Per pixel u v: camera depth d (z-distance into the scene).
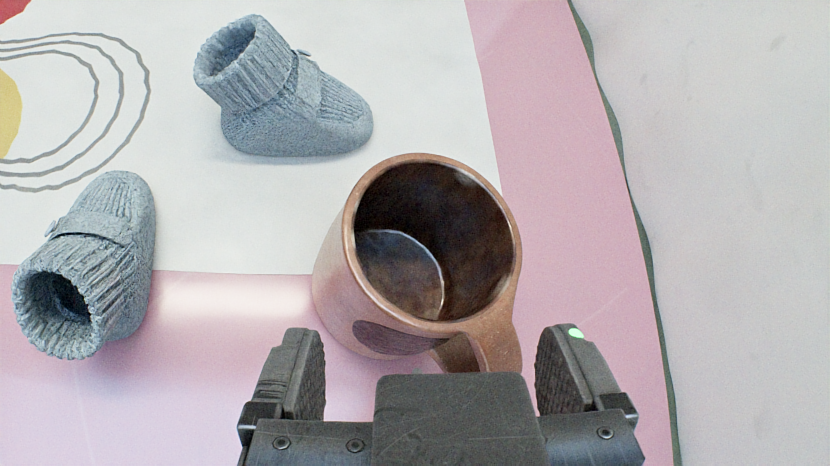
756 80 0.257
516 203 0.342
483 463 0.079
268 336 0.260
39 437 0.199
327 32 0.342
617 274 0.351
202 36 0.308
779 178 0.253
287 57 0.249
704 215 0.317
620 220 0.370
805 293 0.230
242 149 0.284
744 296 0.276
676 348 0.333
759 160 0.266
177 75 0.292
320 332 0.270
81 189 0.249
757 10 0.256
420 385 0.098
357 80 0.334
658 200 0.358
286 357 0.151
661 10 0.337
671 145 0.339
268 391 0.136
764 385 0.254
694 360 0.315
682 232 0.339
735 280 0.284
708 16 0.296
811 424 0.218
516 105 0.375
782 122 0.244
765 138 0.259
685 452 0.313
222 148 0.287
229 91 0.235
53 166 0.246
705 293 0.309
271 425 0.115
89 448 0.206
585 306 0.332
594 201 0.368
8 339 0.208
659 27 0.342
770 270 0.256
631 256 0.362
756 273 0.267
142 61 0.287
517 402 0.093
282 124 0.265
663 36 0.341
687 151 0.323
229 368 0.247
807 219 0.230
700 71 0.312
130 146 0.267
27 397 0.203
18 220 0.228
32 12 0.271
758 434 0.252
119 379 0.225
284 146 0.283
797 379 0.231
